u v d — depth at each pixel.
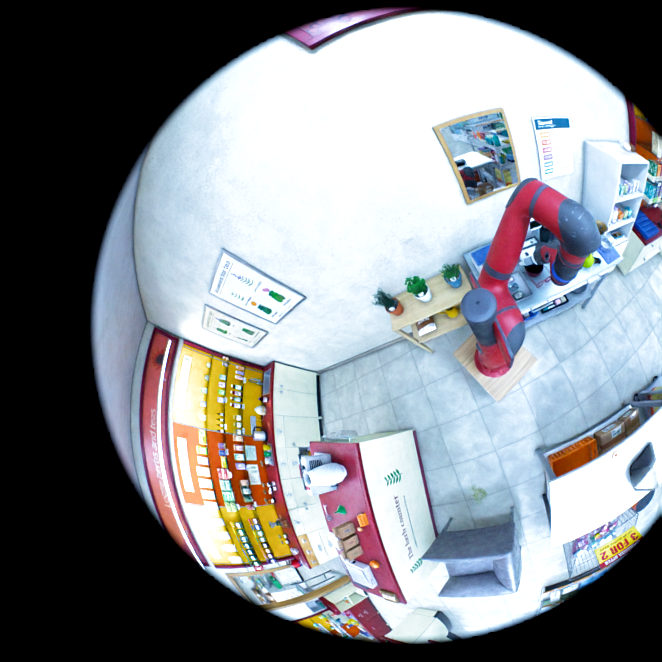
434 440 1.633
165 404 0.615
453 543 0.710
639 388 0.669
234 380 1.733
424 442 1.671
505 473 1.170
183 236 0.431
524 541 0.652
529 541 0.623
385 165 0.621
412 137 0.512
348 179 0.645
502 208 0.886
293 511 1.192
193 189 0.281
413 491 1.228
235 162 0.335
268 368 2.123
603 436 0.642
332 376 2.660
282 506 1.161
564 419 1.092
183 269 0.589
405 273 1.288
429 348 1.901
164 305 0.662
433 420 1.721
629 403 0.655
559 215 0.250
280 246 0.844
